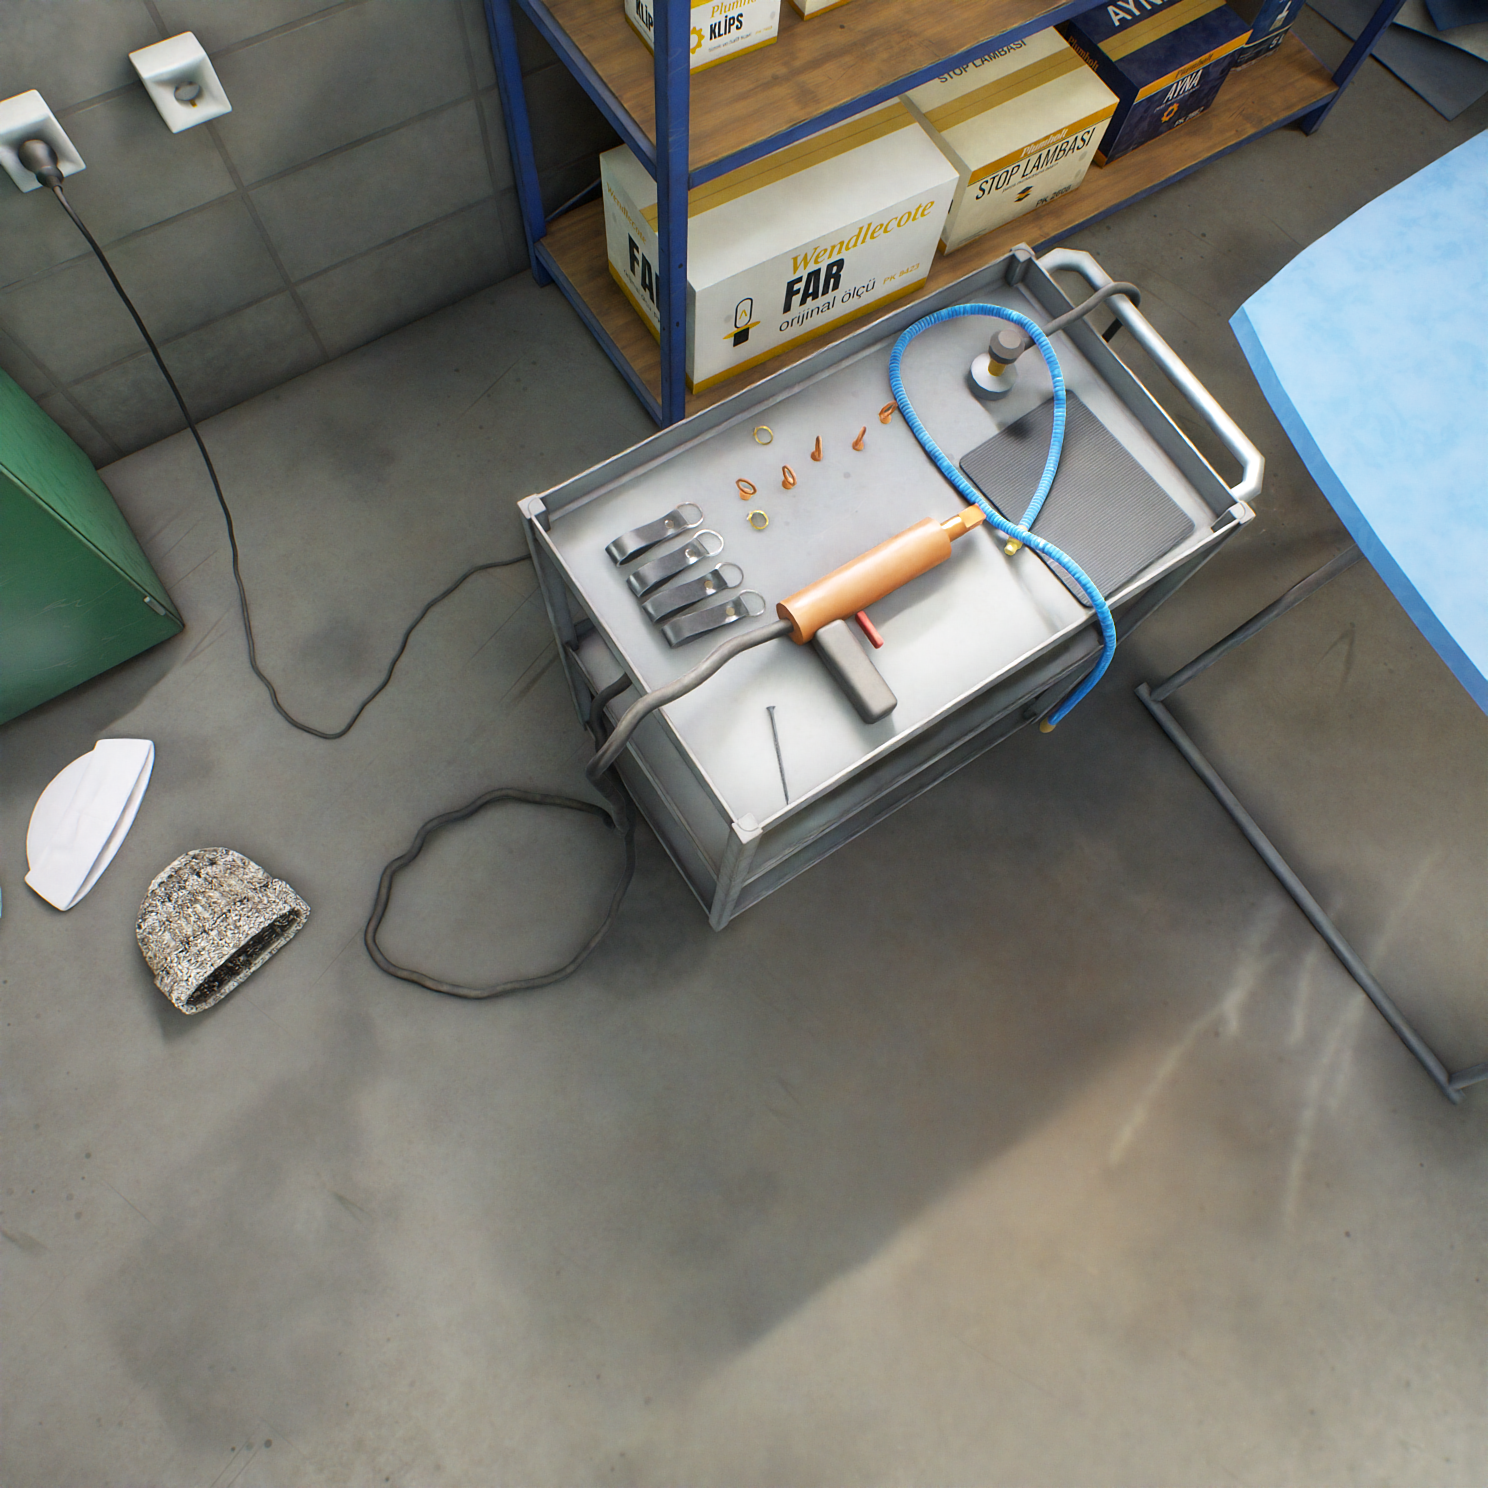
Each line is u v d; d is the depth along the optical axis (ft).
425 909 5.382
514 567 5.966
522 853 5.508
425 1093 5.131
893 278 6.019
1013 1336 5.049
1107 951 5.631
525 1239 4.985
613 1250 5.005
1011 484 3.581
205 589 5.768
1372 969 5.732
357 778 5.544
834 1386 4.920
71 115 4.269
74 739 5.471
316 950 5.277
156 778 5.451
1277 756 6.047
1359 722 6.157
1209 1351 5.105
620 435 6.269
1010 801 5.825
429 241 5.905
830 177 5.402
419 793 5.550
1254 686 6.163
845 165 5.434
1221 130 6.884
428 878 5.428
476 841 5.504
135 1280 4.792
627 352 5.984
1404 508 3.367
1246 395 6.761
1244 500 3.554
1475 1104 5.568
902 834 5.717
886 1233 5.132
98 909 5.240
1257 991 5.640
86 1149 4.928
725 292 5.261
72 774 5.329
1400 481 3.398
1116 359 3.634
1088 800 5.867
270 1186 4.953
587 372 6.374
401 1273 4.897
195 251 5.112
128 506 5.868
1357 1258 5.290
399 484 6.052
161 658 5.636
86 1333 4.715
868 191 5.398
